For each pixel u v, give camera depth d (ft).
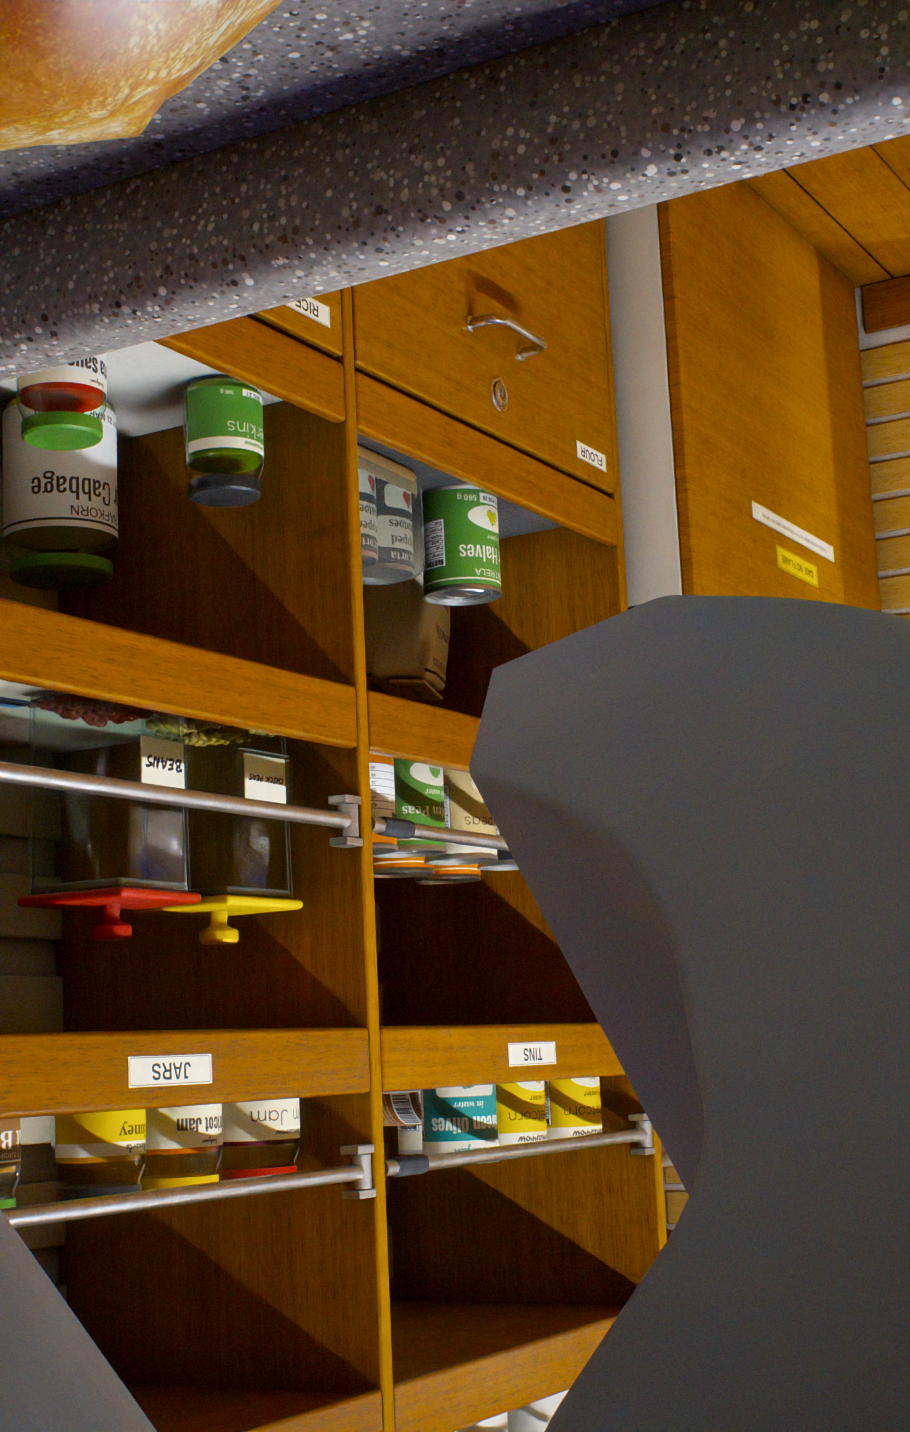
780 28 1.163
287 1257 5.760
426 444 6.423
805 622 0.320
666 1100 0.333
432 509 7.147
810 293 9.212
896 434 9.695
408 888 7.928
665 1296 0.178
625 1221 7.285
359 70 1.266
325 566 5.992
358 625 5.927
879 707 0.262
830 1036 0.199
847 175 8.609
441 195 1.273
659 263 7.810
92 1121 4.936
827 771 0.250
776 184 8.668
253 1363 5.775
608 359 7.772
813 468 8.939
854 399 9.601
